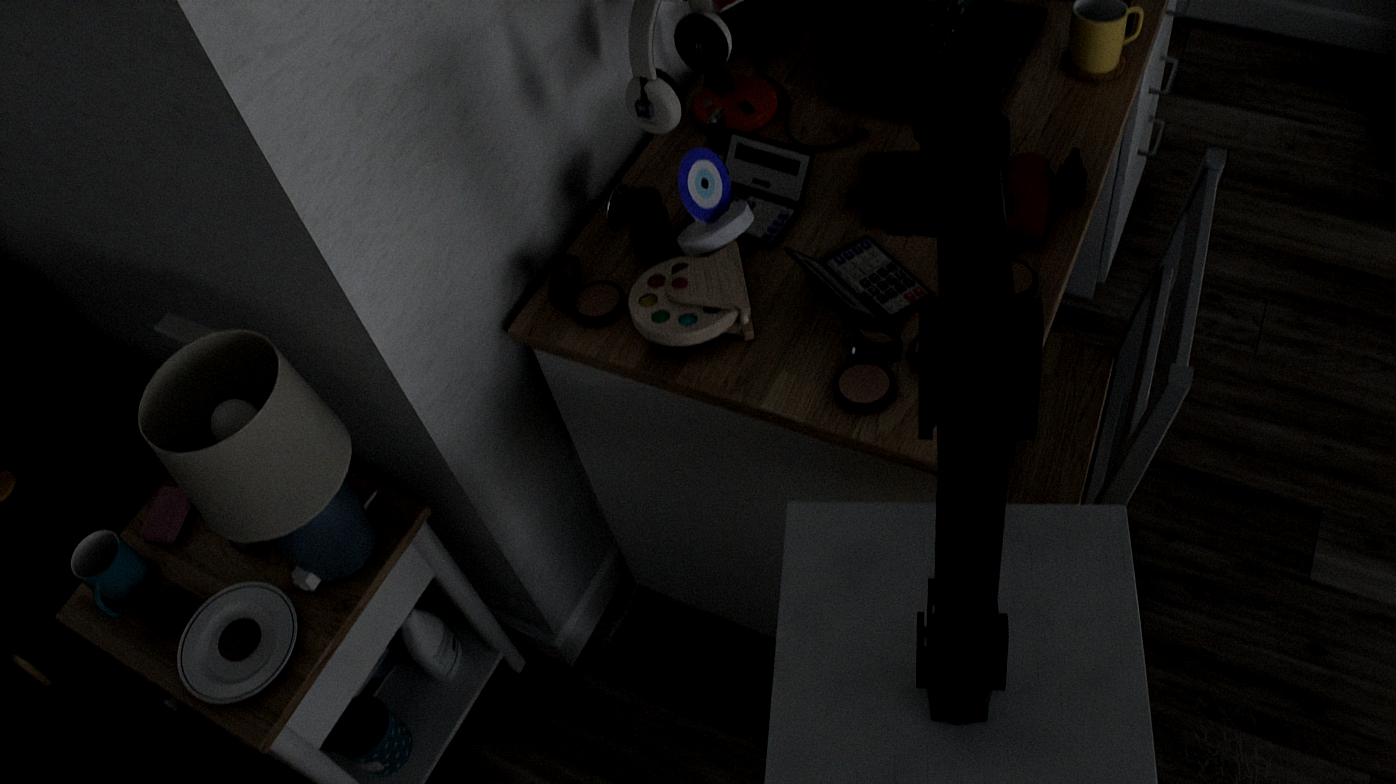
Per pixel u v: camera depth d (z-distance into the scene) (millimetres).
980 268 759
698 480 1516
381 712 1670
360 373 1300
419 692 1799
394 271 1202
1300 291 2162
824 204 1461
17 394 1613
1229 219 2314
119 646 1413
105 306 1609
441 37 1155
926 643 1051
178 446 1261
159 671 1380
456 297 1321
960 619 899
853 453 1266
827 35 1539
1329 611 1736
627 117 1563
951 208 804
